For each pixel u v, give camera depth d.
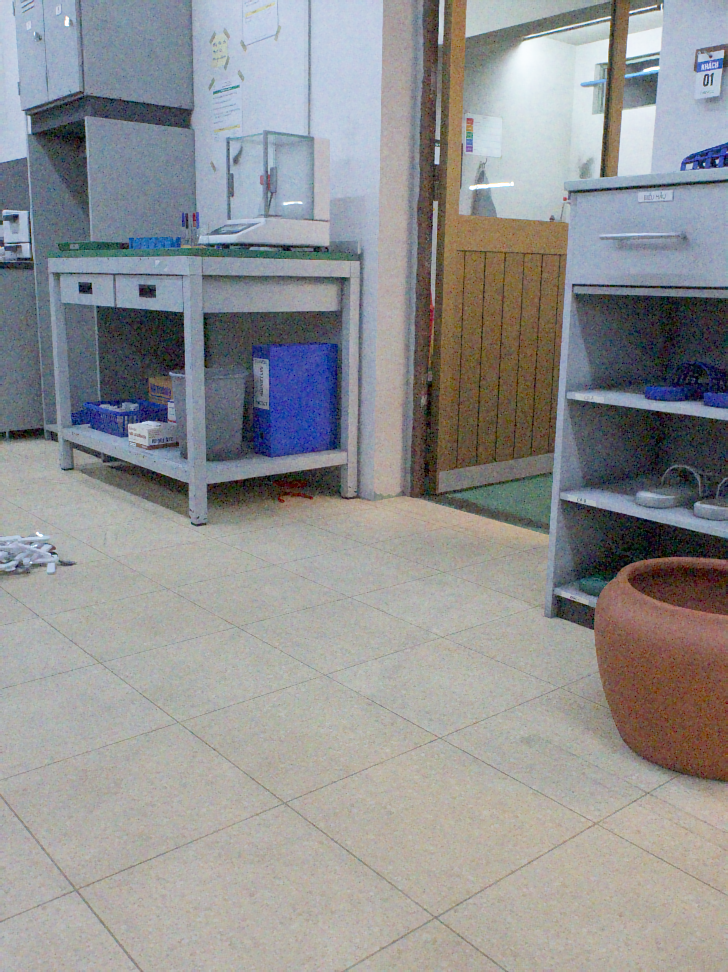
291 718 1.523
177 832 1.208
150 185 3.464
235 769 1.364
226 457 2.808
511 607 2.053
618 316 1.946
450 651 1.807
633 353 2.004
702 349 2.023
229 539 2.544
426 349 2.984
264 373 2.828
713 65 1.918
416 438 3.009
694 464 2.075
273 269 2.668
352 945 1.009
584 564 2.032
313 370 2.907
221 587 2.154
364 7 2.729
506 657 1.782
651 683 1.323
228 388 2.748
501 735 1.478
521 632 1.909
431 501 3.011
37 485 3.148
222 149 3.407
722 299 1.973
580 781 1.346
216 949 0.999
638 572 1.509
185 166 3.540
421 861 1.156
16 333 3.883
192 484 2.644
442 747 1.437
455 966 0.980
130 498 2.987
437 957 0.993
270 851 1.171
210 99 3.428
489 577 2.257
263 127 3.196
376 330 2.880
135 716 1.522
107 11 3.245
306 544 2.509
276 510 2.865
